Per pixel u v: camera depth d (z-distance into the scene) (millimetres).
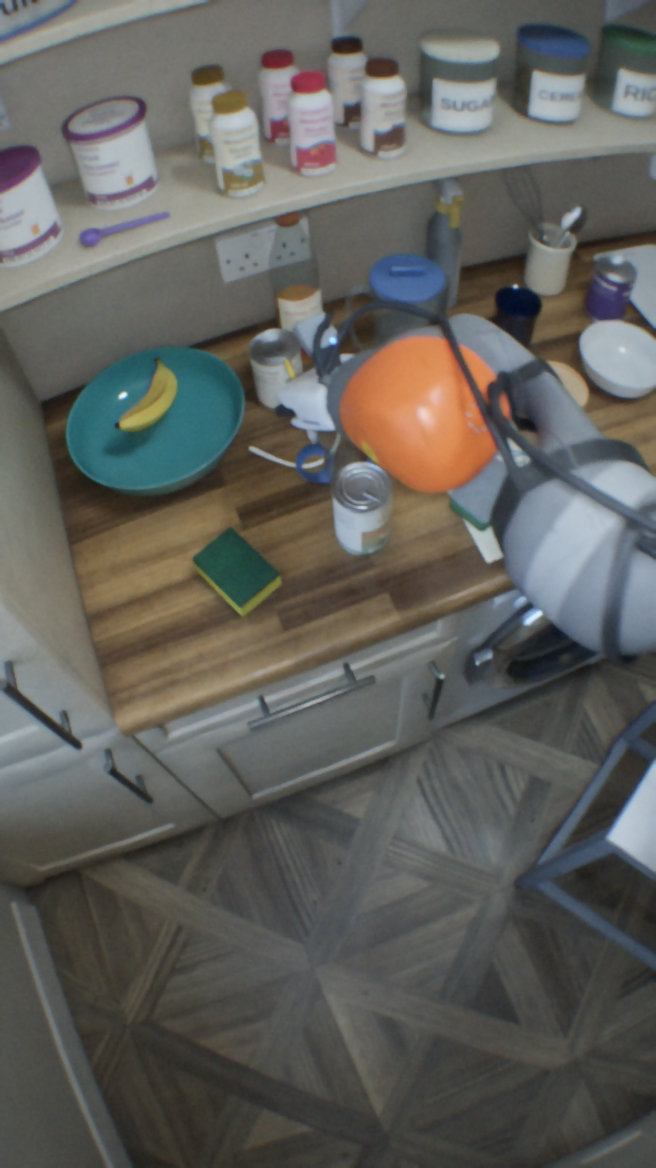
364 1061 1484
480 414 577
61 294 1029
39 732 903
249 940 1629
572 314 1217
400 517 1050
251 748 1280
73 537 1070
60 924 1657
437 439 567
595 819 1700
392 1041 1502
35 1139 1085
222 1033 1529
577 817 1579
